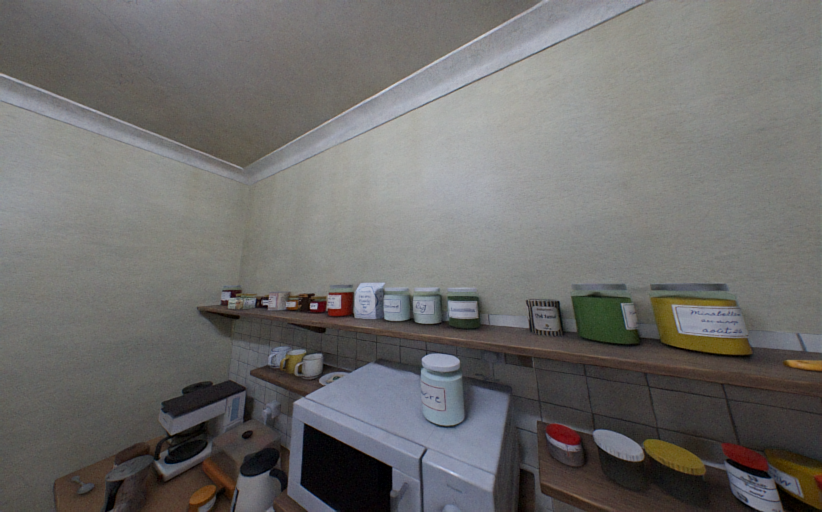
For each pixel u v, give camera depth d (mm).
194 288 1345
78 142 1045
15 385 856
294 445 508
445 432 420
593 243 578
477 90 822
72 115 1023
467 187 783
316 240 1172
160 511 749
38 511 866
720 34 519
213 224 1465
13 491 831
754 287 439
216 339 1408
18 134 920
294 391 760
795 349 400
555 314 527
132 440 1080
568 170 633
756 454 354
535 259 640
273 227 1417
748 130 474
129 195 1163
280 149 1345
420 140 922
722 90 503
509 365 625
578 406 537
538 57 727
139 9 662
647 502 357
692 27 546
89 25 701
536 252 642
